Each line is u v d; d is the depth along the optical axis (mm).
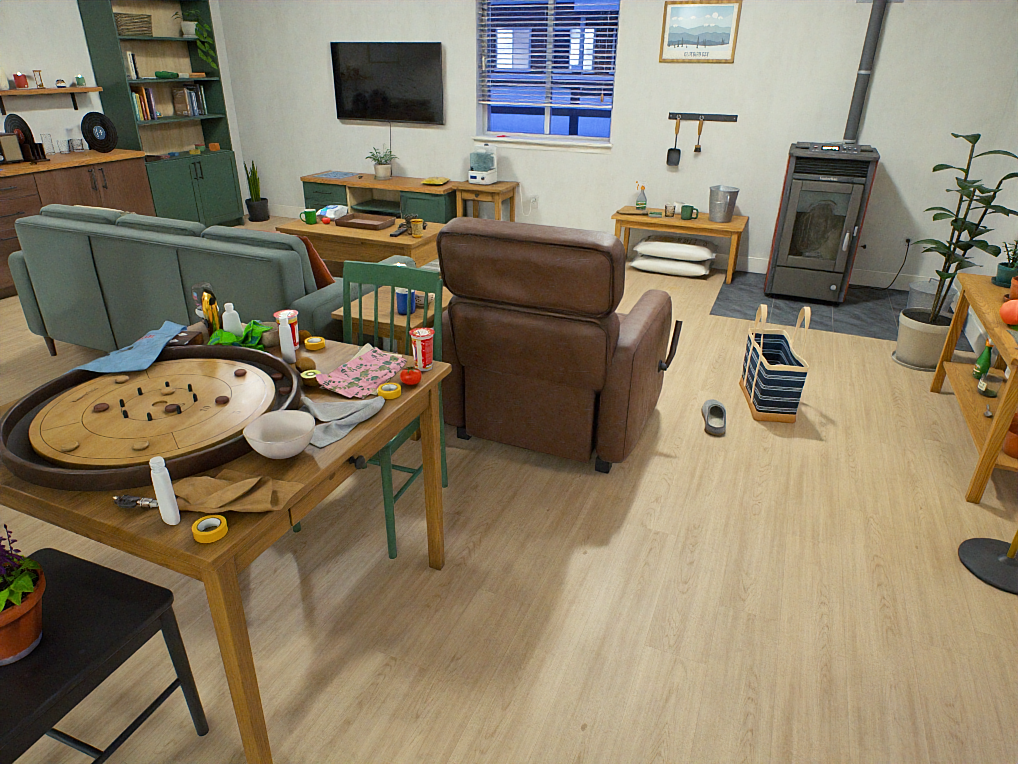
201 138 6365
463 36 5515
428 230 4598
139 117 5512
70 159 4841
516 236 2313
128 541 1329
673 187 5323
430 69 5666
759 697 1785
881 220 4837
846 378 3576
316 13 5955
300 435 1520
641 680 1830
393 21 5702
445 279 2545
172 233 3080
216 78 6026
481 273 2395
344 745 1650
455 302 2591
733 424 3115
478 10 5440
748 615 2047
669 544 2343
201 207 6091
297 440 1420
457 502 2552
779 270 4616
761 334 3399
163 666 1858
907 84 4463
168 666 1858
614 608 2068
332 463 1462
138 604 1458
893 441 2989
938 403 3325
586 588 2145
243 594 2108
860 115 4571
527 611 2054
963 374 3212
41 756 1617
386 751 1637
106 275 3192
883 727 1708
